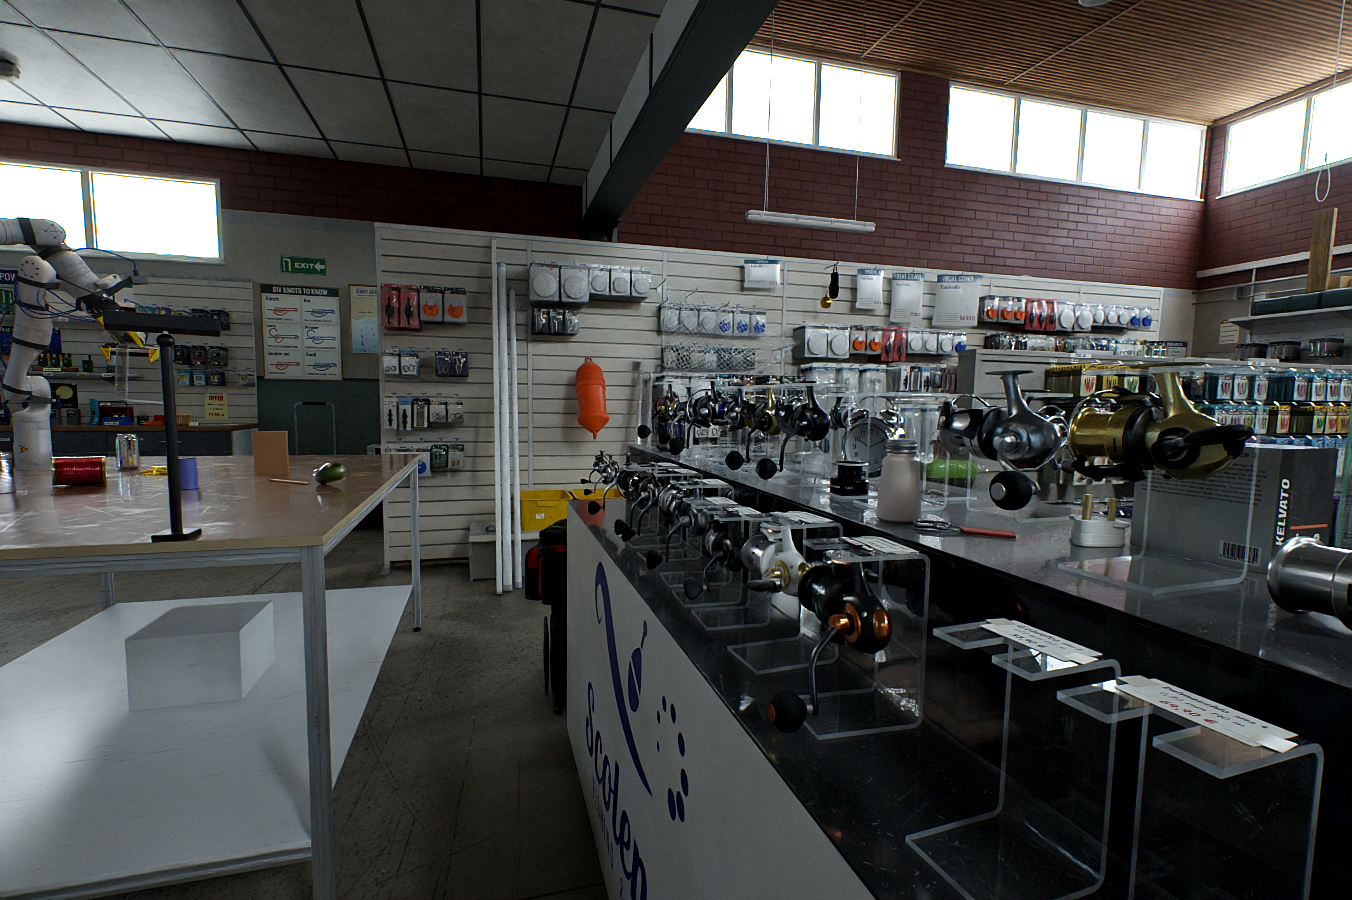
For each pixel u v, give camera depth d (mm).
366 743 2114
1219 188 8168
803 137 6776
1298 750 329
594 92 4247
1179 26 6164
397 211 5699
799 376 4659
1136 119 7950
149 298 5227
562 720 2280
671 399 2039
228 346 5417
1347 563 435
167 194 5278
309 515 1477
